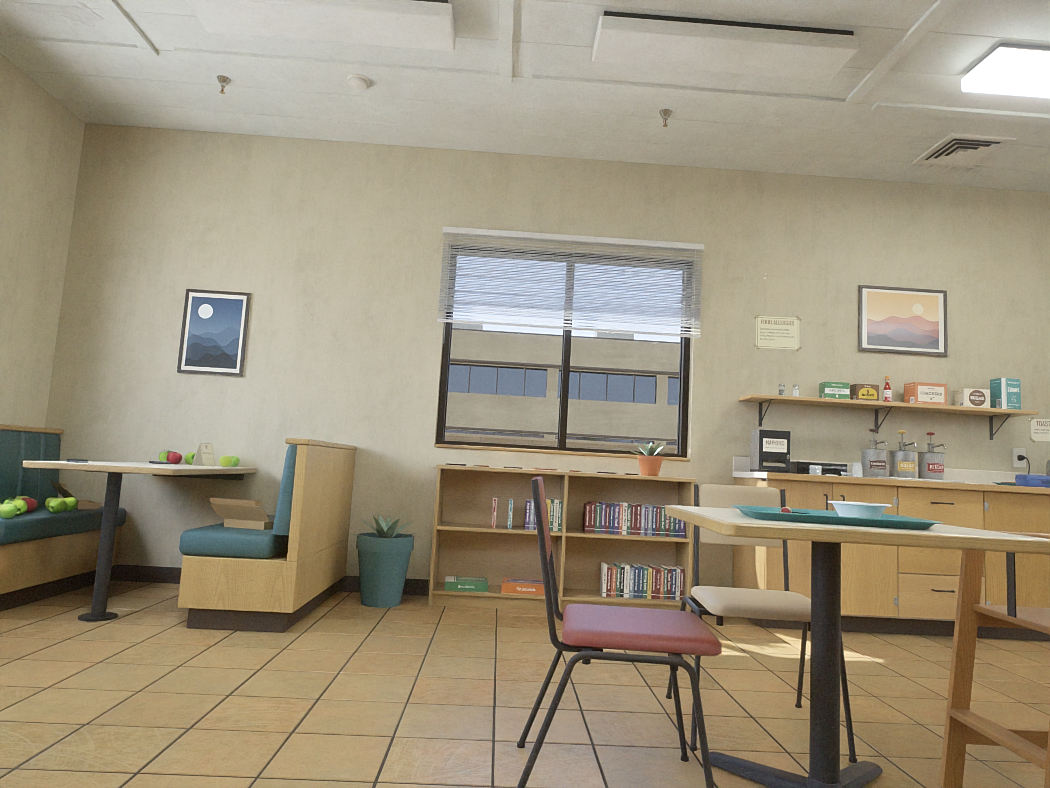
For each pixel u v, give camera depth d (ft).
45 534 11.828
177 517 14.545
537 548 14.740
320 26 10.928
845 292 15.720
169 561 14.442
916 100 12.673
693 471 15.127
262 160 15.457
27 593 11.823
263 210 15.335
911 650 12.027
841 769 6.818
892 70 11.823
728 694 9.019
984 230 16.030
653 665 10.193
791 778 6.196
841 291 15.719
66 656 9.063
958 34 10.785
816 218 15.881
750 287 15.635
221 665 9.041
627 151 15.307
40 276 14.216
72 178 15.053
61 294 14.915
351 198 15.452
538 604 13.691
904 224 15.960
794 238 15.806
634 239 15.430
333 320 15.139
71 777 5.789
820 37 10.736
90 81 13.600
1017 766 7.138
